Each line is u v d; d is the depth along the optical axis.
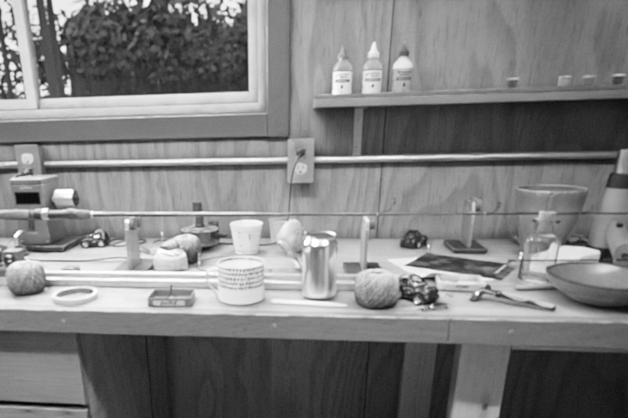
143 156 1.490
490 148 1.363
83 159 1.516
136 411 1.404
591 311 0.894
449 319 0.883
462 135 1.361
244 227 1.302
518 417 1.619
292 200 1.478
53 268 1.259
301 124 1.404
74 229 1.595
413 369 1.516
